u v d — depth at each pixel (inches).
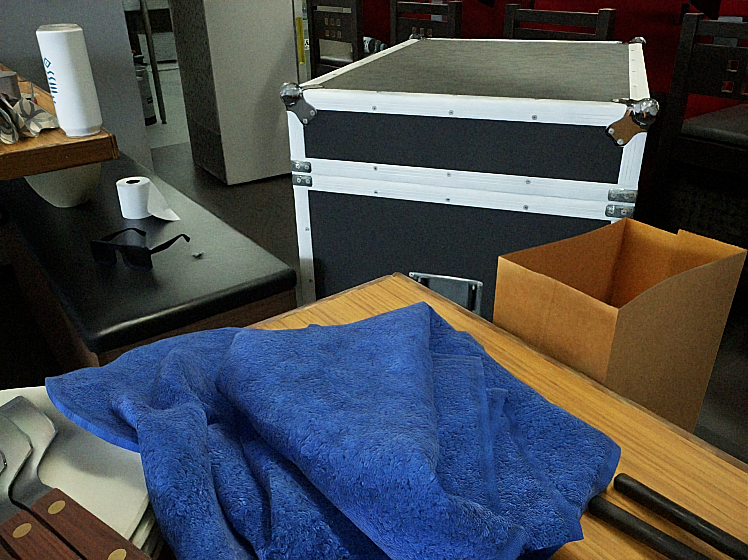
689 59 60.75
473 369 13.99
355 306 19.67
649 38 80.13
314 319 19.02
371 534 10.29
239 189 114.19
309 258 48.79
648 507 12.15
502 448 13.09
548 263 19.58
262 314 46.60
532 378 16.15
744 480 12.91
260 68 109.41
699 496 12.55
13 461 11.45
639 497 12.25
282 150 117.73
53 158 38.39
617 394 15.48
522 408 14.03
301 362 13.08
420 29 89.69
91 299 42.93
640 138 36.82
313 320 18.97
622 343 16.40
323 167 44.83
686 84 61.91
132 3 239.79
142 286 44.34
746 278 62.51
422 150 41.80
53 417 12.73
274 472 11.43
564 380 16.05
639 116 35.93
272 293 46.05
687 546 10.96
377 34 123.22
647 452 13.68
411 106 40.65
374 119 41.99
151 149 139.82
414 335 13.82
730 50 57.75
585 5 85.89
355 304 19.79
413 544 9.81
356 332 14.38
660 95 78.26
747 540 11.60
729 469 13.19
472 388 13.38
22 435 11.98
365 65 52.74
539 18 73.07
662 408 19.50
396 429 11.07
